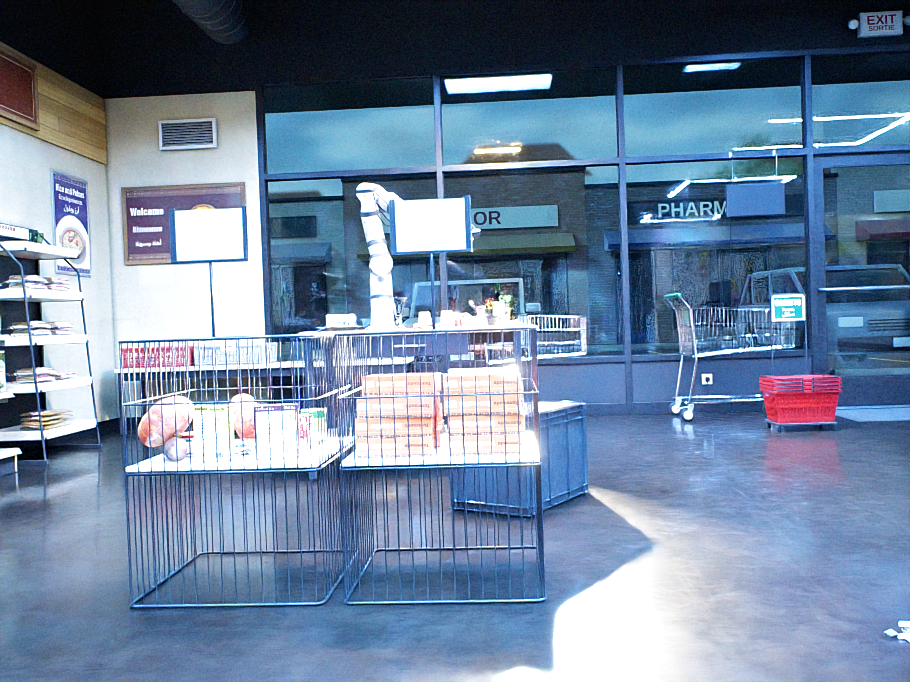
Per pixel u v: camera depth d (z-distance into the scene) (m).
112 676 2.013
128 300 7.404
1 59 5.819
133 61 7.349
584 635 2.168
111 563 3.020
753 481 4.095
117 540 3.360
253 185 7.310
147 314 7.396
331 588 2.582
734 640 2.099
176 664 2.072
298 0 7.247
